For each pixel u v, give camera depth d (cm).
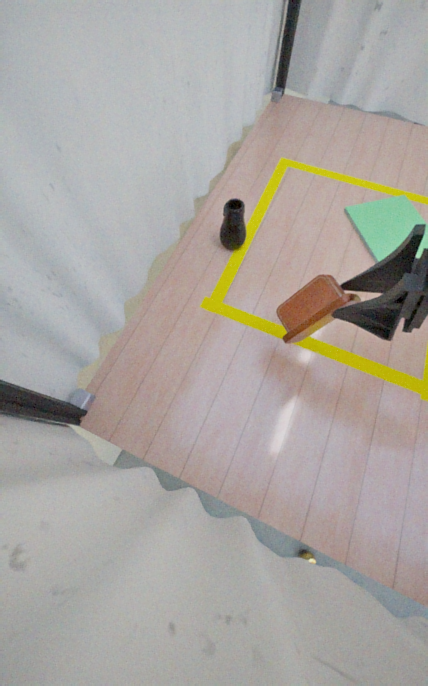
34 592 12.3
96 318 49.6
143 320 57.0
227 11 50.1
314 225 66.8
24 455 29.7
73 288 40.8
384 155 76.9
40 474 26.5
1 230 29.0
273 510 43.3
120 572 14.1
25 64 24.5
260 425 48.4
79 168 33.7
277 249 64.0
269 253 63.6
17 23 22.8
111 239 44.5
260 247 64.3
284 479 45.0
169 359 53.5
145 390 51.1
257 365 52.8
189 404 50.0
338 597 30.2
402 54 72.9
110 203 40.8
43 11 24.4
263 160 76.6
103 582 13.0
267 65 81.5
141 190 48.2
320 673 17.5
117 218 43.5
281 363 52.9
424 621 36.9
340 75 82.2
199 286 60.2
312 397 50.3
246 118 81.0
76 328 45.8
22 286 32.9
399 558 40.7
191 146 58.8
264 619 17.1
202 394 50.7
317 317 37.8
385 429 47.9
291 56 83.6
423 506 43.3
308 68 83.3
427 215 67.7
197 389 51.1
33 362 39.6
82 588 12.5
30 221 29.8
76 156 32.7
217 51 52.0
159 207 54.1
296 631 20.8
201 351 54.1
